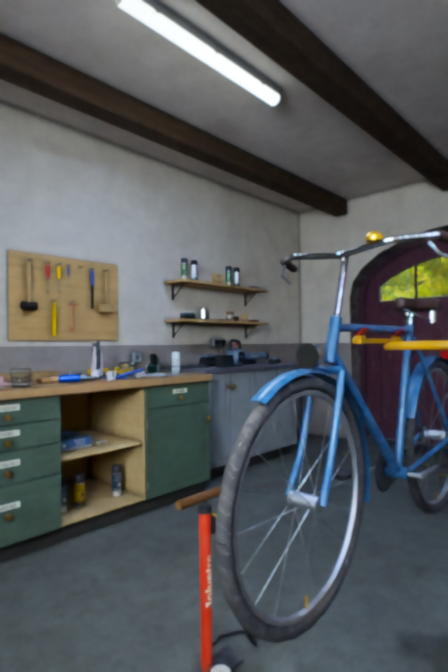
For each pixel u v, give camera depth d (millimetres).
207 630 1408
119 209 3511
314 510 1172
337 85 2478
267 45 2139
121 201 3527
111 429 3065
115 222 3481
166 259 3853
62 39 2304
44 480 2312
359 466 1431
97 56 2443
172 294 3886
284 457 4193
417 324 4708
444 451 4340
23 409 2241
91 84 2623
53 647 1579
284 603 1829
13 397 2182
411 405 1771
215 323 4103
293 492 1231
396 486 3301
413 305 1769
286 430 4218
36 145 3032
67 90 2510
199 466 3128
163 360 3802
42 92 2507
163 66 2538
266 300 4887
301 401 5348
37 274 2997
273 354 4956
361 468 1432
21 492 2224
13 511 2194
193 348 4063
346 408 1364
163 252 3830
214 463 3490
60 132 3161
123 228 3535
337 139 3474
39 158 3045
